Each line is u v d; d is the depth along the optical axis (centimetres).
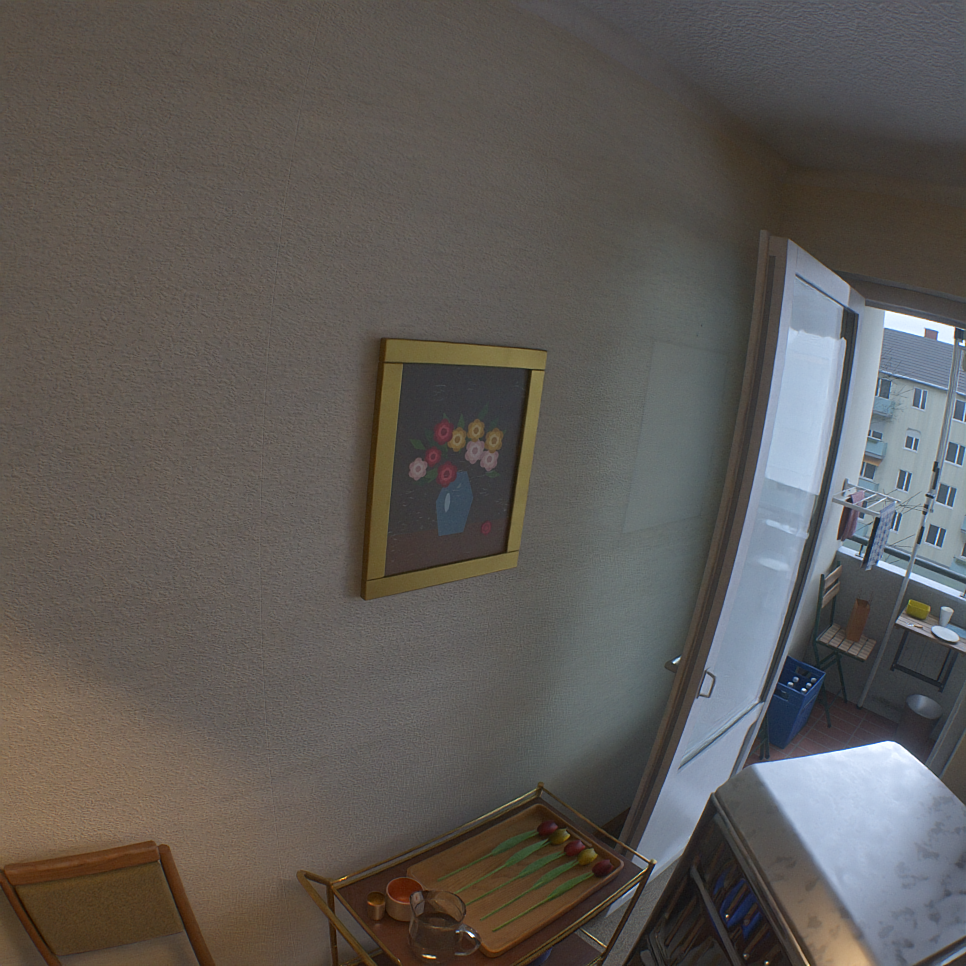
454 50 90.7
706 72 118.9
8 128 52.0
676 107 132.3
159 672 90.4
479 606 135.1
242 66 70.3
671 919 135.8
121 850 85.3
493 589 136.5
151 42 60.0
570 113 111.7
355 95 83.3
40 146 56.3
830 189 165.5
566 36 104.3
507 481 128.1
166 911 89.8
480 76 95.9
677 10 91.4
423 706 133.0
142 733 90.4
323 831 124.2
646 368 150.6
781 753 280.4
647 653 195.0
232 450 89.9
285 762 112.3
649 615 187.6
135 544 83.1
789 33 86.0
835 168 157.7
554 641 157.6
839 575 327.5
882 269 157.6
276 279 86.3
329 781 121.2
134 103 62.7
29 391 66.8
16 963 74.9
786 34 86.9
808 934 82.5
